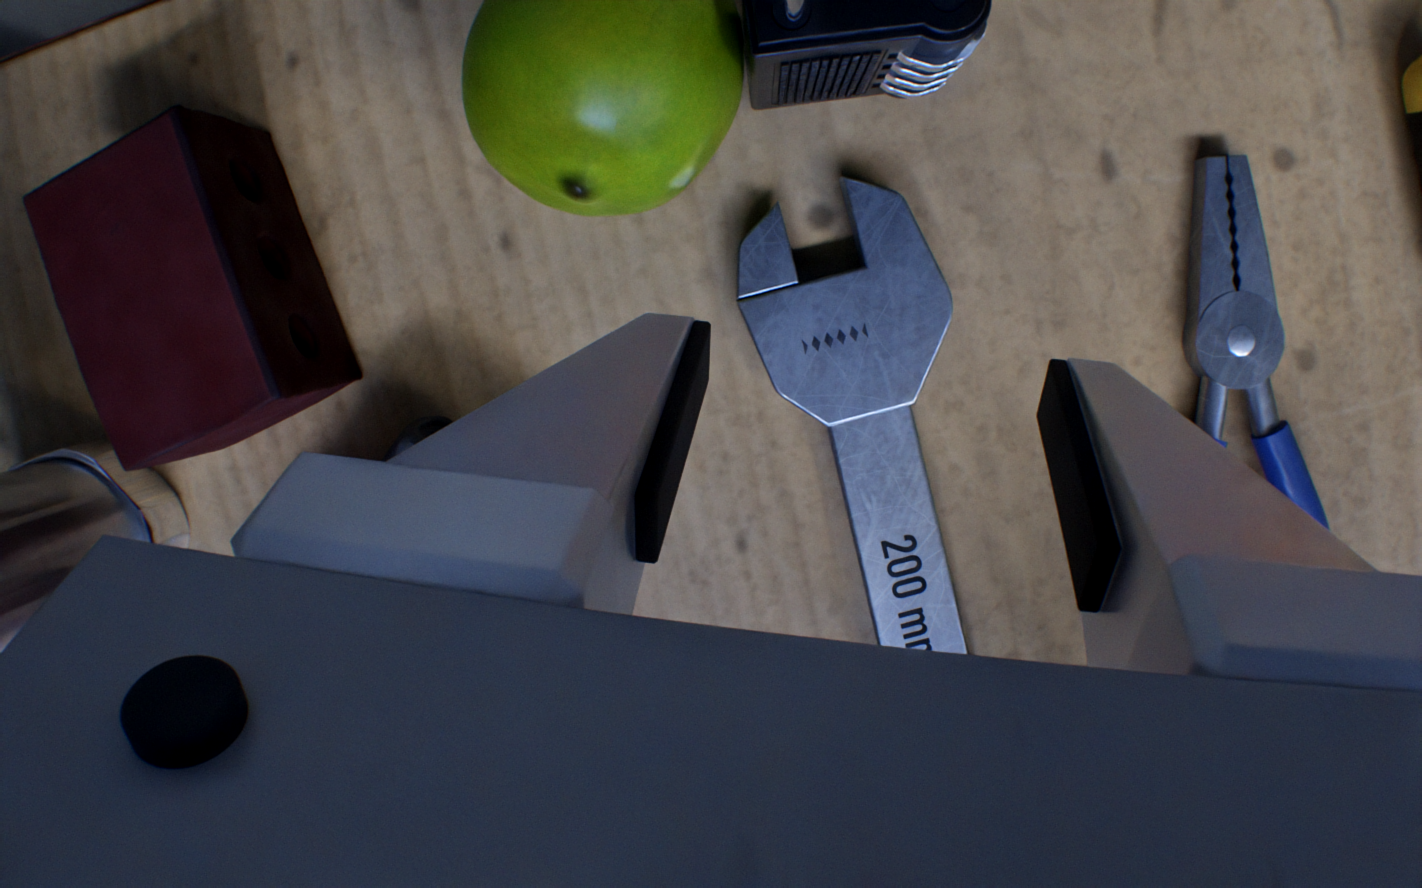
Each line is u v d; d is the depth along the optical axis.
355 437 0.278
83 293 0.223
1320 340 0.268
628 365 0.097
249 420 0.242
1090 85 0.260
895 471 0.268
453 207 0.269
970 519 0.278
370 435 0.278
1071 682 0.050
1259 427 0.265
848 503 0.270
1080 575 0.086
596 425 0.085
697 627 0.052
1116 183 0.264
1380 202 0.262
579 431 0.084
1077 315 0.269
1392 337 0.268
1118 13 0.257
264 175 0.254
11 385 0.279
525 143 0.212
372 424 0.278
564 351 0.274
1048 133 0.262
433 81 0.264
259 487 0.281
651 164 0.213
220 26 0.263
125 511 0.259
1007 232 0.267
